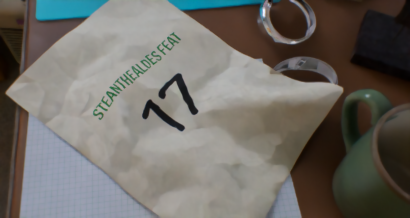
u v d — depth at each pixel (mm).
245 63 423
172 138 382
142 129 384
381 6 473
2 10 1039
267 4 444
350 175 322
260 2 472
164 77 416
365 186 303
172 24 446
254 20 462
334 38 451
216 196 350
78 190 367
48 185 369
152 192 361
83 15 459
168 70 420
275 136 382
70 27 454
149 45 427
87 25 446
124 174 366
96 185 369
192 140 381
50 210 358
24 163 378
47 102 405
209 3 470
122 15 456
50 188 367
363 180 304
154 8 463
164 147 372
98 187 368
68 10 462
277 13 467
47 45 442
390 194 281
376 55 421
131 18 453
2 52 1292
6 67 1248
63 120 393
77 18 460
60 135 389
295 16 466
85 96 399
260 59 437
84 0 469
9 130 1166
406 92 420
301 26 459
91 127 384
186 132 390
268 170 376
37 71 417
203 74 422
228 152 380
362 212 322
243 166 377
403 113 312
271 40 433
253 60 425
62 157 381
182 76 420
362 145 308
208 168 362
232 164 373
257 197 362
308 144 391
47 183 369
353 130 360
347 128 358
